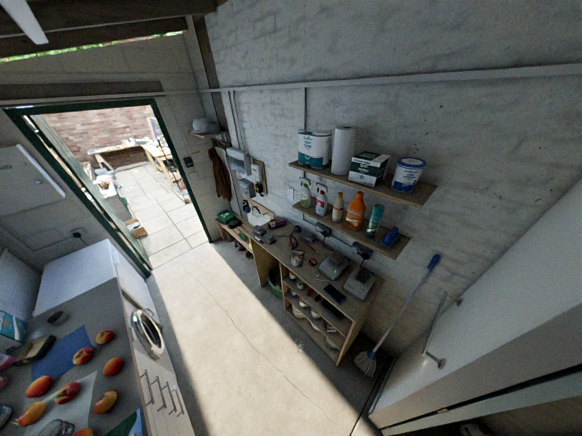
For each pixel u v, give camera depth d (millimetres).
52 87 1429
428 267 1019
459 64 645
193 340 1902
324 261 1394
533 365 442
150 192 4816
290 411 1454
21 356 1036
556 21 494
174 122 2061
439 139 777
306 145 1055
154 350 1429
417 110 785
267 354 1772
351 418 1408
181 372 1690
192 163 2335
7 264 1527
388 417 1144
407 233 1058
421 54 703
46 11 908
